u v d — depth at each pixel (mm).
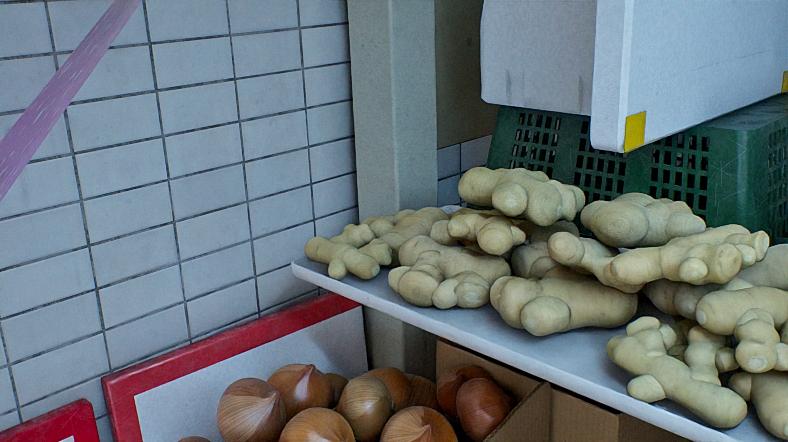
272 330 963
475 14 1163
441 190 1191
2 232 740
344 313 1037
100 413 854
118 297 840
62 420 799
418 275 717
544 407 859
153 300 872
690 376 544
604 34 665
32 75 730
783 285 607
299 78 953
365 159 1004
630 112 679
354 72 977
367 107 976
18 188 742
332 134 1010
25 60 722
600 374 609
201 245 902
